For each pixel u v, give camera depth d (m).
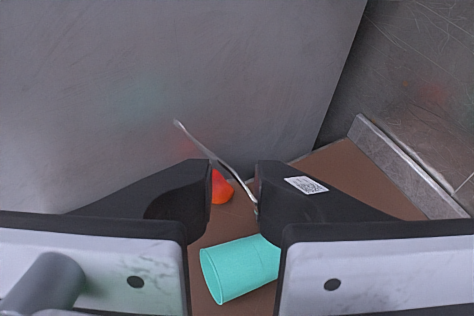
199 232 0.103
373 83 0.556
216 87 0.411
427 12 0.415
